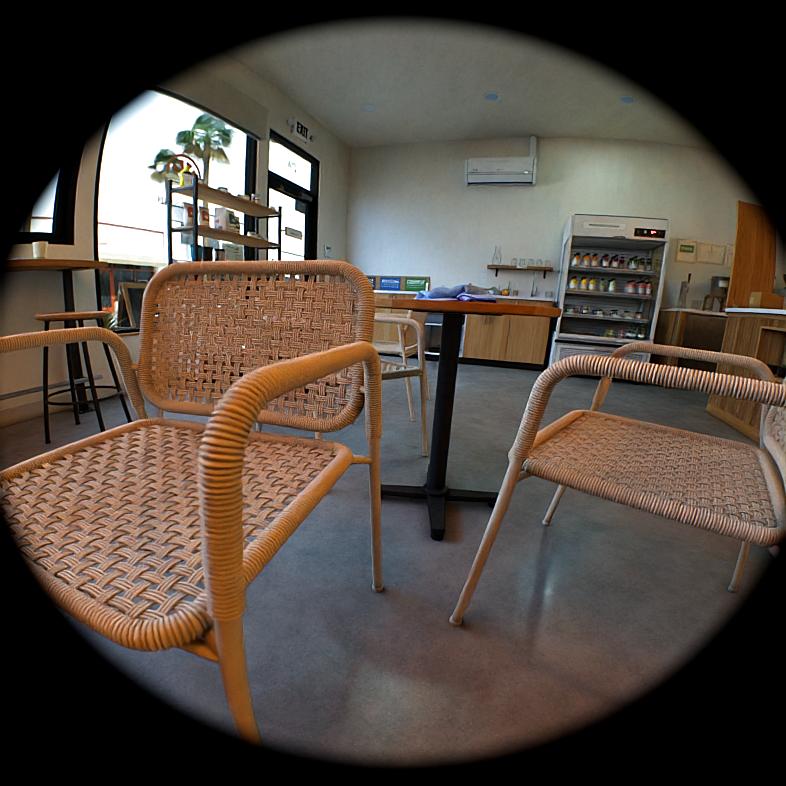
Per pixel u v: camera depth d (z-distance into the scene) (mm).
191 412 707
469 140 4190
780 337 1998
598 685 580
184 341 710
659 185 3674
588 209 3996
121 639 238
